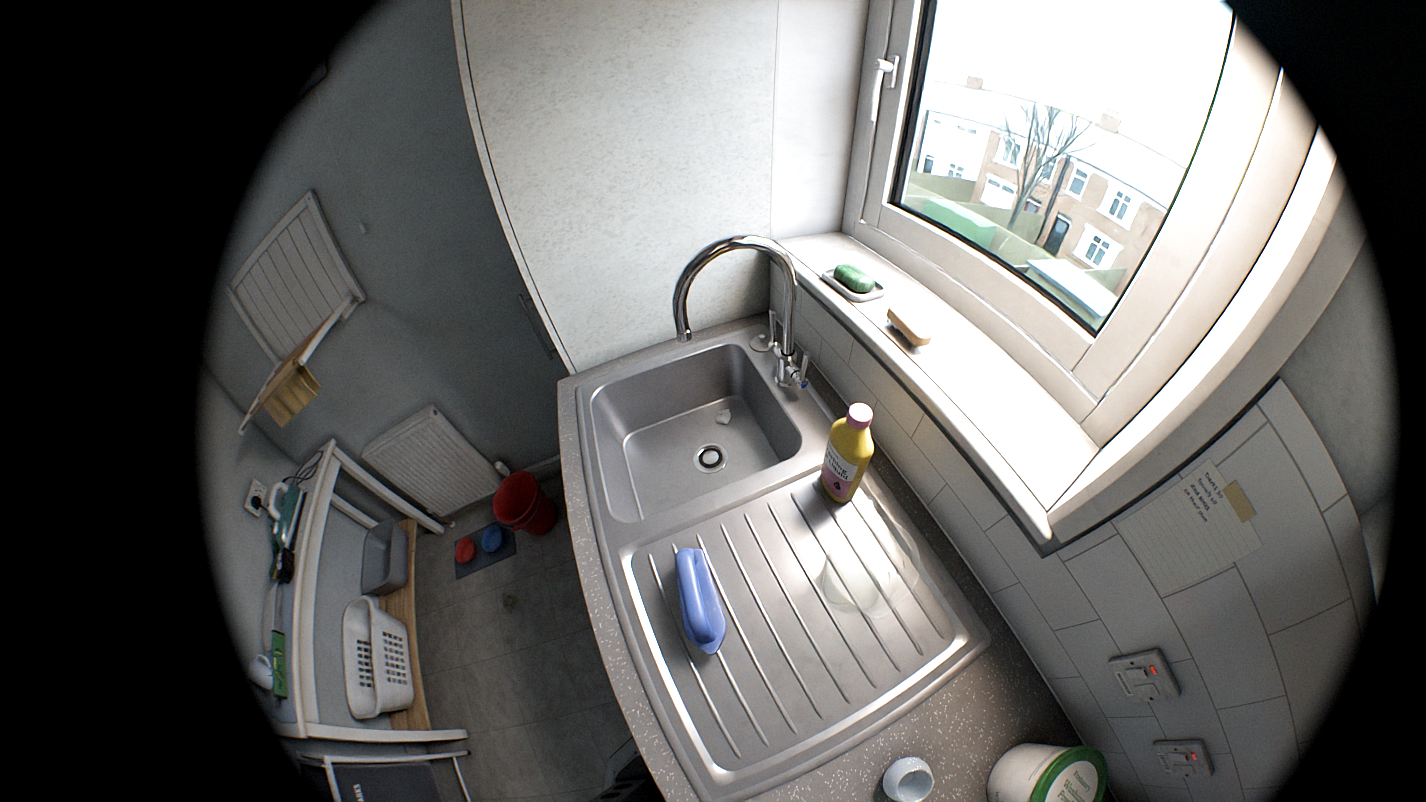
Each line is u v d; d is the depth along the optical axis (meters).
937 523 0.564
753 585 0.494
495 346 0.937
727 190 0.603
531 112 0.292
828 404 0.719
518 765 0.668
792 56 0.407
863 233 0.741
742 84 0.428
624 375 0.740
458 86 0.288
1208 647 0.137
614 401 0.764
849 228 0.777
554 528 1.368
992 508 0.434
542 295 0.558
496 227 0.670
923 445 0.538
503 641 0.997
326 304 0.348
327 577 0.464
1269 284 0.070
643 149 0.455
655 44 0.302
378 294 0.501
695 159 0.519
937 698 0.387
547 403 1.251
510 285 0.830
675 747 0.326
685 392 0.866
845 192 0.726
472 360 0.906
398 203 0.392
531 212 0.427
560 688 0.941
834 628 0.459
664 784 0.289
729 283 0.792
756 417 0.899
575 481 0.570
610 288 0.640
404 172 0.347
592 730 0.863
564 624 1.112
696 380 0.857
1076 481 0.372
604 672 1.024
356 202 0.275
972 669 0.411
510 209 0.397
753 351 0.806
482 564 1.184
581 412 0.666
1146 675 0.200
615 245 0.575
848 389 0.698
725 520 0.556
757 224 0.701
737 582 0.495
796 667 0.421
